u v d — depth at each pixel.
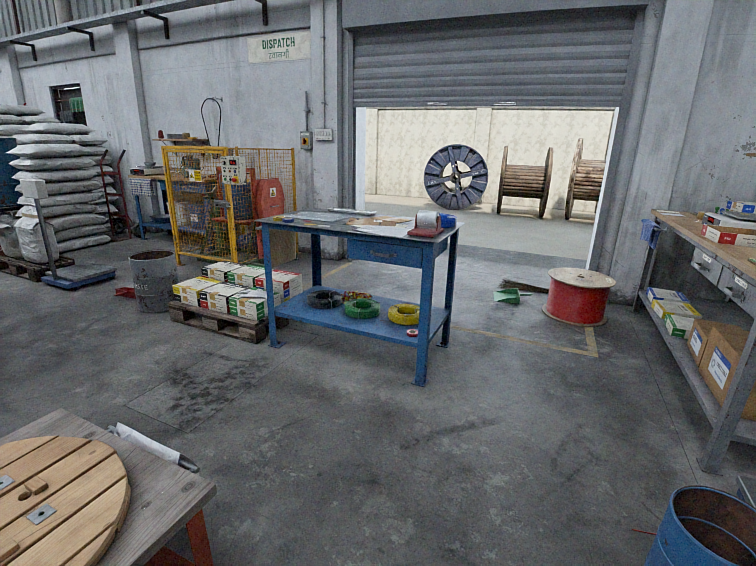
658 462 1.618
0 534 0.758
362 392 2.059
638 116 3.044
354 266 4.246
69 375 2.098
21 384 1.995
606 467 1.591
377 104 3.765
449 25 3.364
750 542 0.993
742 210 2.554
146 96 5.034
